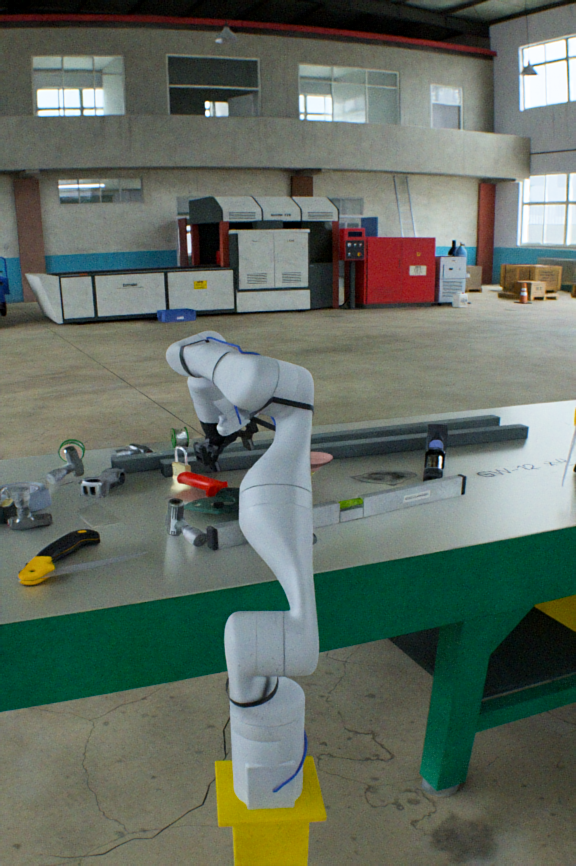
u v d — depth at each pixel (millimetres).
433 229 20151
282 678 974
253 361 1046
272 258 12509
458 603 1451
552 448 2006
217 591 1256
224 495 1622
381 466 1879
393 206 19519
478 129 19409
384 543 1414
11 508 1562
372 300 13455
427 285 13700
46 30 15121
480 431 2051
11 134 14562
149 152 15621
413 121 18749
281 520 950
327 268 13260
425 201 19754
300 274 12778
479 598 1465
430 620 1443
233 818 965
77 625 1194
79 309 11846
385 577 1363
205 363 1215
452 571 1413
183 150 15832
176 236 18014
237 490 1645
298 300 12971
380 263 13227
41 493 1622
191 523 1535
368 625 1395
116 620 1214
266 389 1040
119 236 17589
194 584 1266
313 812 972
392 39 17509
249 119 16000
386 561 1350
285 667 882
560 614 2015
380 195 19283
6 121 14421
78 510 1612
